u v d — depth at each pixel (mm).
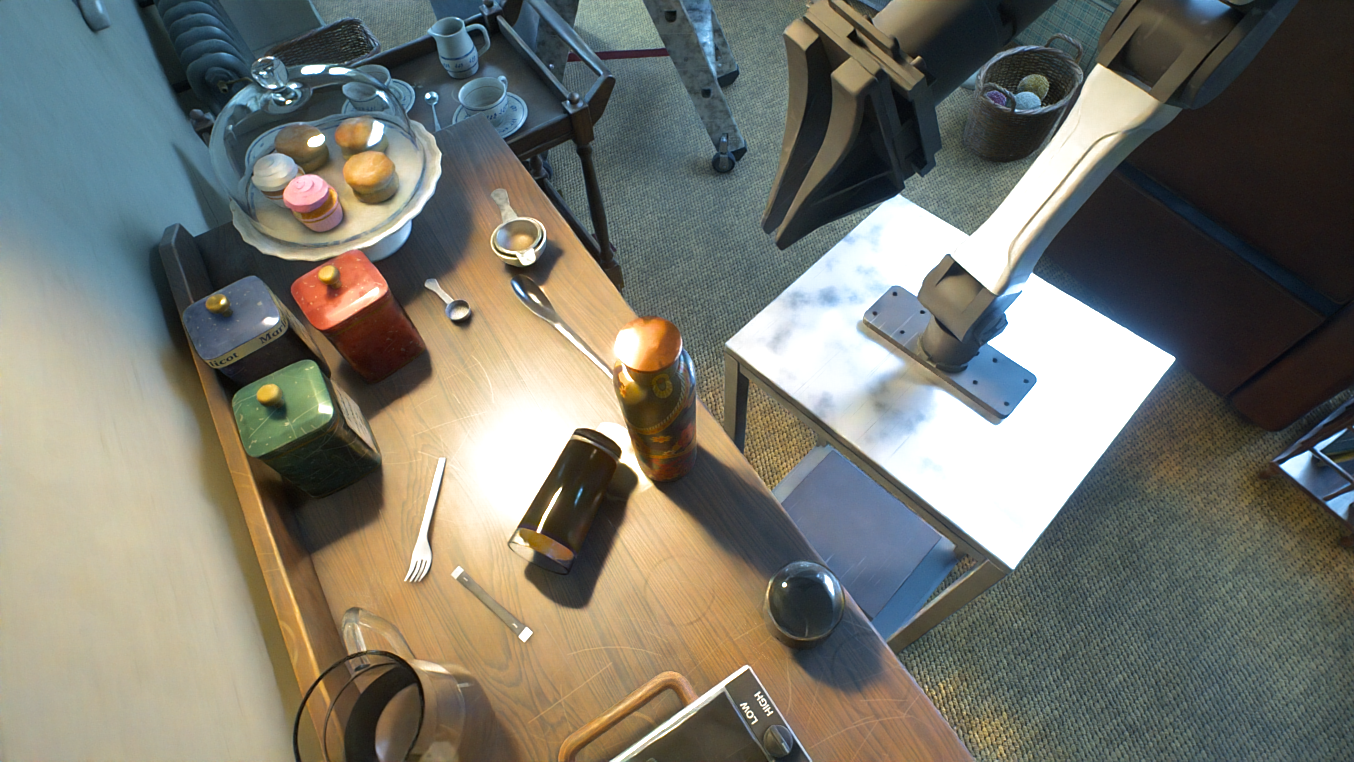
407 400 829
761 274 2018
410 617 700
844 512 1389
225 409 746
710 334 1921
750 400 1811
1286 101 1248
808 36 335
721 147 2140
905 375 791
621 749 632
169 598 537
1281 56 1210
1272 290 1465
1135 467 1672
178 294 831
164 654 496
